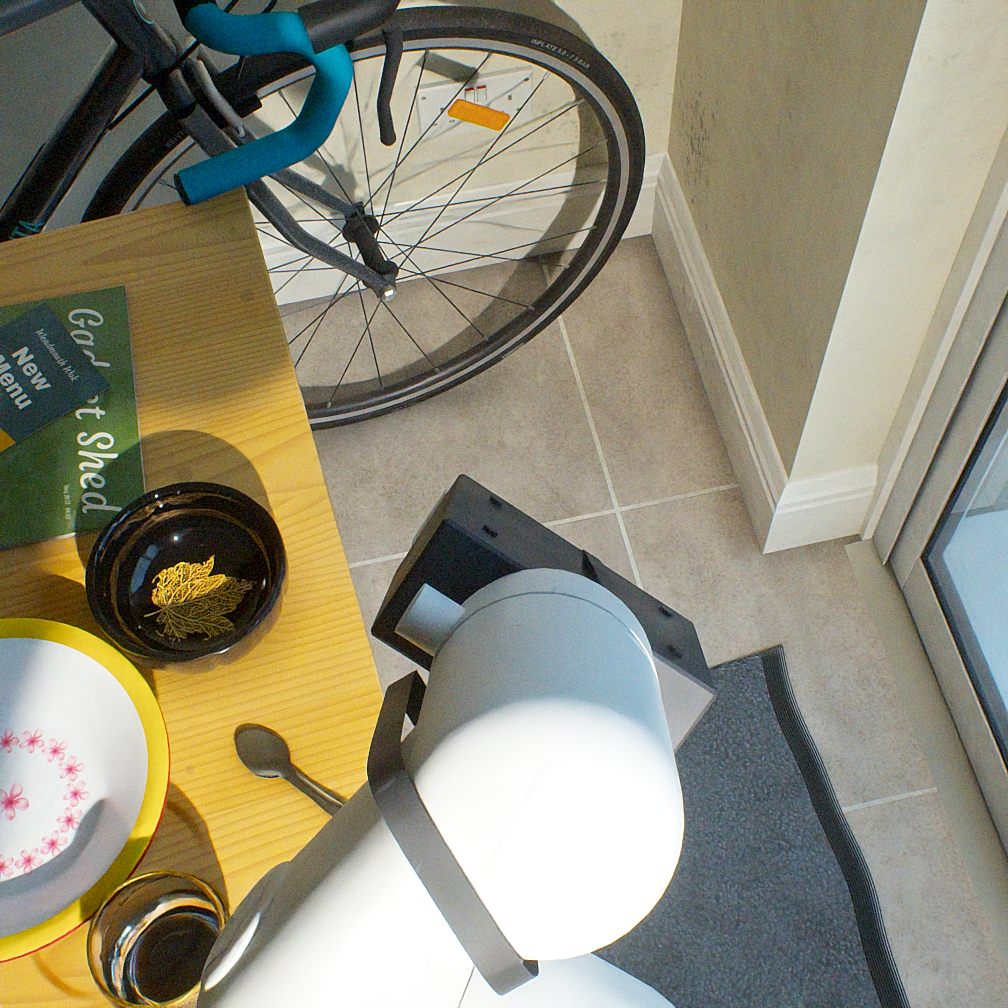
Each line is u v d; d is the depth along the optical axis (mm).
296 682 963
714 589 1808
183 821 919
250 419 1065
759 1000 1563
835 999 1562
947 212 1326
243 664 970
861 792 1677
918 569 1716
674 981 1575
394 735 387
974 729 1644
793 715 1719
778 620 1785
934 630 1705
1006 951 1586
